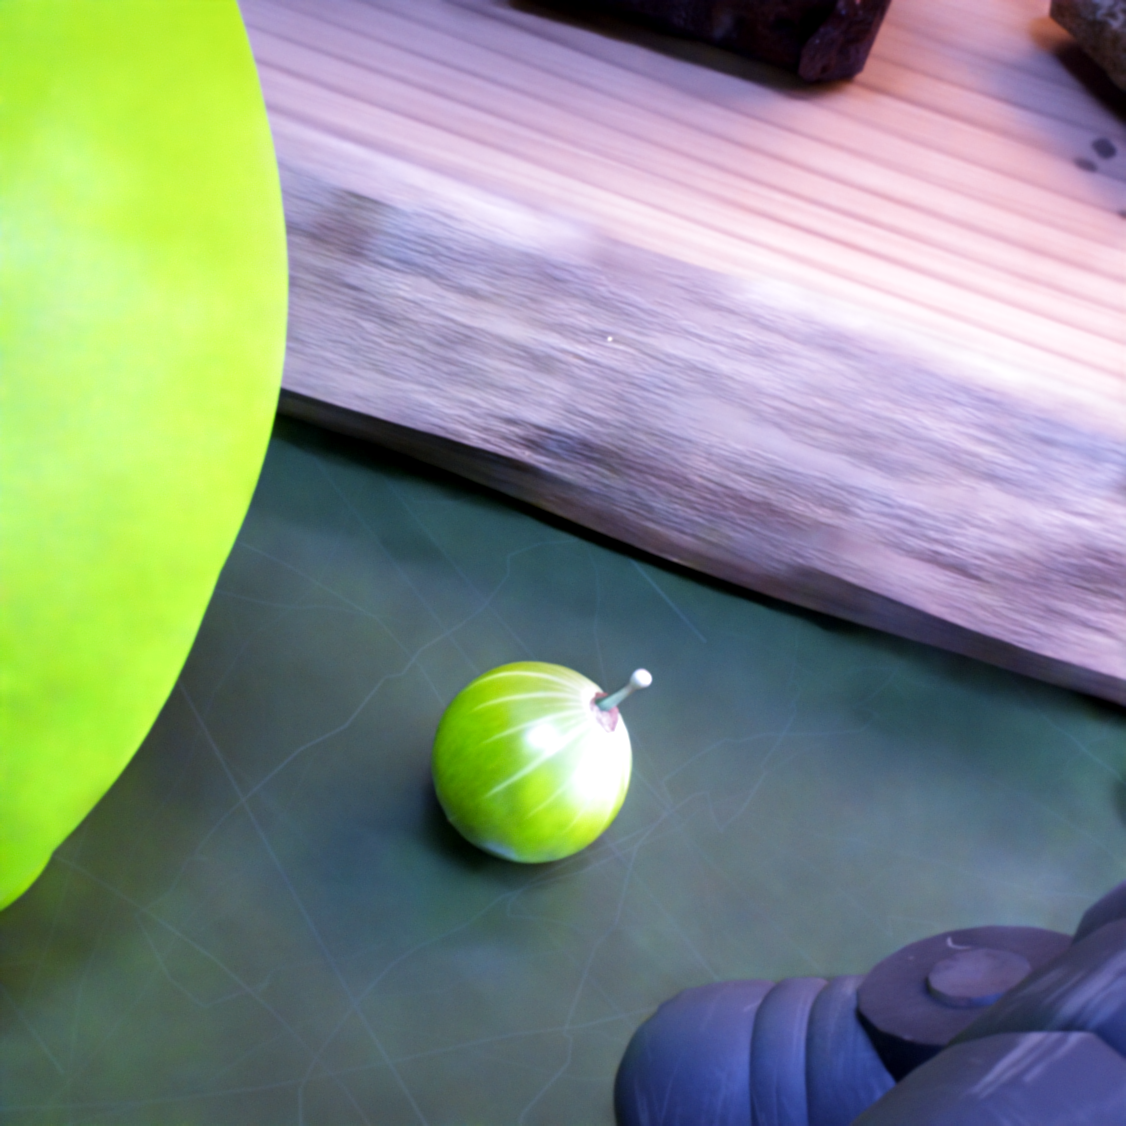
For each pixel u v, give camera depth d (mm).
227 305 134
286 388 231
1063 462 219
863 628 238
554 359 226
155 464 130
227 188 133
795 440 222
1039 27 291
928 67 273
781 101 256
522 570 233
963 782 222
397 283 227
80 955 180
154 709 161
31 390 117
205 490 138
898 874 209
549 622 227
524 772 185
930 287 228
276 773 201
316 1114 173
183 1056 175
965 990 100
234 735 204
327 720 208
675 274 223
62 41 114
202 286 130
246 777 200
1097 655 223
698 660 227
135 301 123
